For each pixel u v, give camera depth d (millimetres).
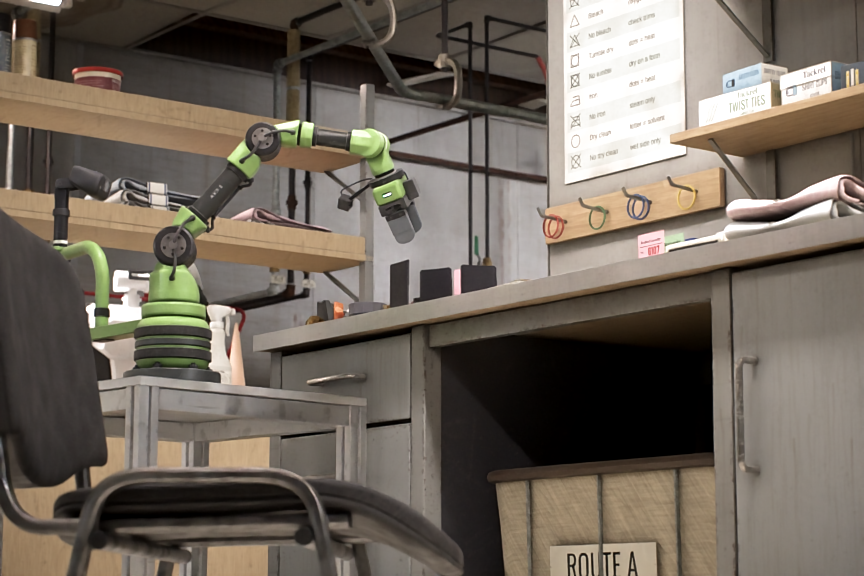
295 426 3805
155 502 2083
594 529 3389
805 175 3938
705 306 3464
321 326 3867
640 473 3310
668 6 4291
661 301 3190
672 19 4277
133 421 3391
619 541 3343
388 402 3727
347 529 2228
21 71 5333
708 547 3191
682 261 3099
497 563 3696
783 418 2947
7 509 2096
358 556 2535
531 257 10235
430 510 3619
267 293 7967
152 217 5384
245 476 2052
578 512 3421
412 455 3653
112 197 5406
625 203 4315
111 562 5185
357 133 3807
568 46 4540
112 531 2090
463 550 3653
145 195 5422
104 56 8899
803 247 2904
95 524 2062
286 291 8000
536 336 3837
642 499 3306
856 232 2827
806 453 2905
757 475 2977
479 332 3549
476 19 8443
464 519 3663
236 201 9216
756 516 2970
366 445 3769
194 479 2054
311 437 3917
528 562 3490
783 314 2967
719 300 3074
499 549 3703
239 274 9176
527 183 10282
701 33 4209
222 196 3782
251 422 3900
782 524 2928
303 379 3959
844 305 2875
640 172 4316
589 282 3265
